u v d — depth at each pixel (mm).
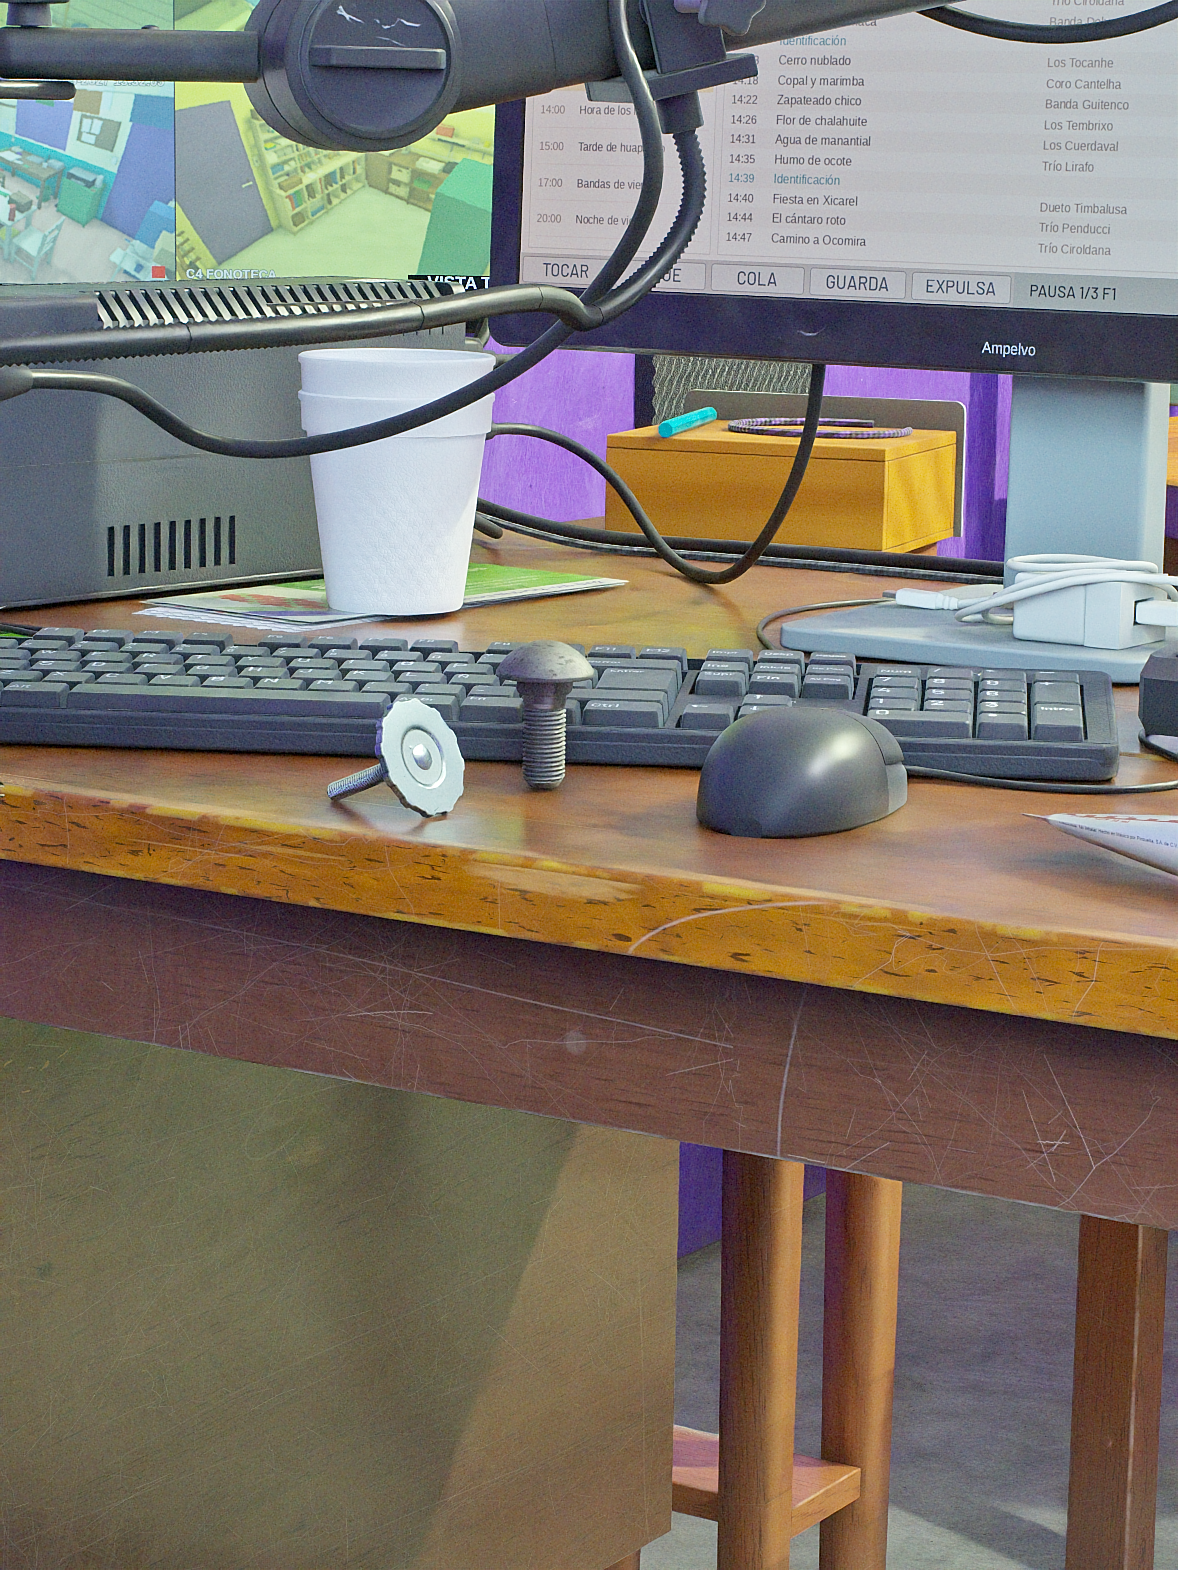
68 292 1646
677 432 2015
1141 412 1569
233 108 1991
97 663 1338
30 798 1212
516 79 1177
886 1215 2125
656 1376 1932
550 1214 1829
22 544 1625
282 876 1162
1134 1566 2539
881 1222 2120
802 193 1570
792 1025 1138
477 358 1652
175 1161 1576
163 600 1654
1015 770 1254
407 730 1175
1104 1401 2521
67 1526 1541
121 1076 1540
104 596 1663
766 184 1579
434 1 1161
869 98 1549
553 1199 1830
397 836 1142
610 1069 1176
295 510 1743
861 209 1556
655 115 1158
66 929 1287
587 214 1627
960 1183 1114
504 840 1139
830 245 1565
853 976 1058
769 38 1204
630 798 1213
